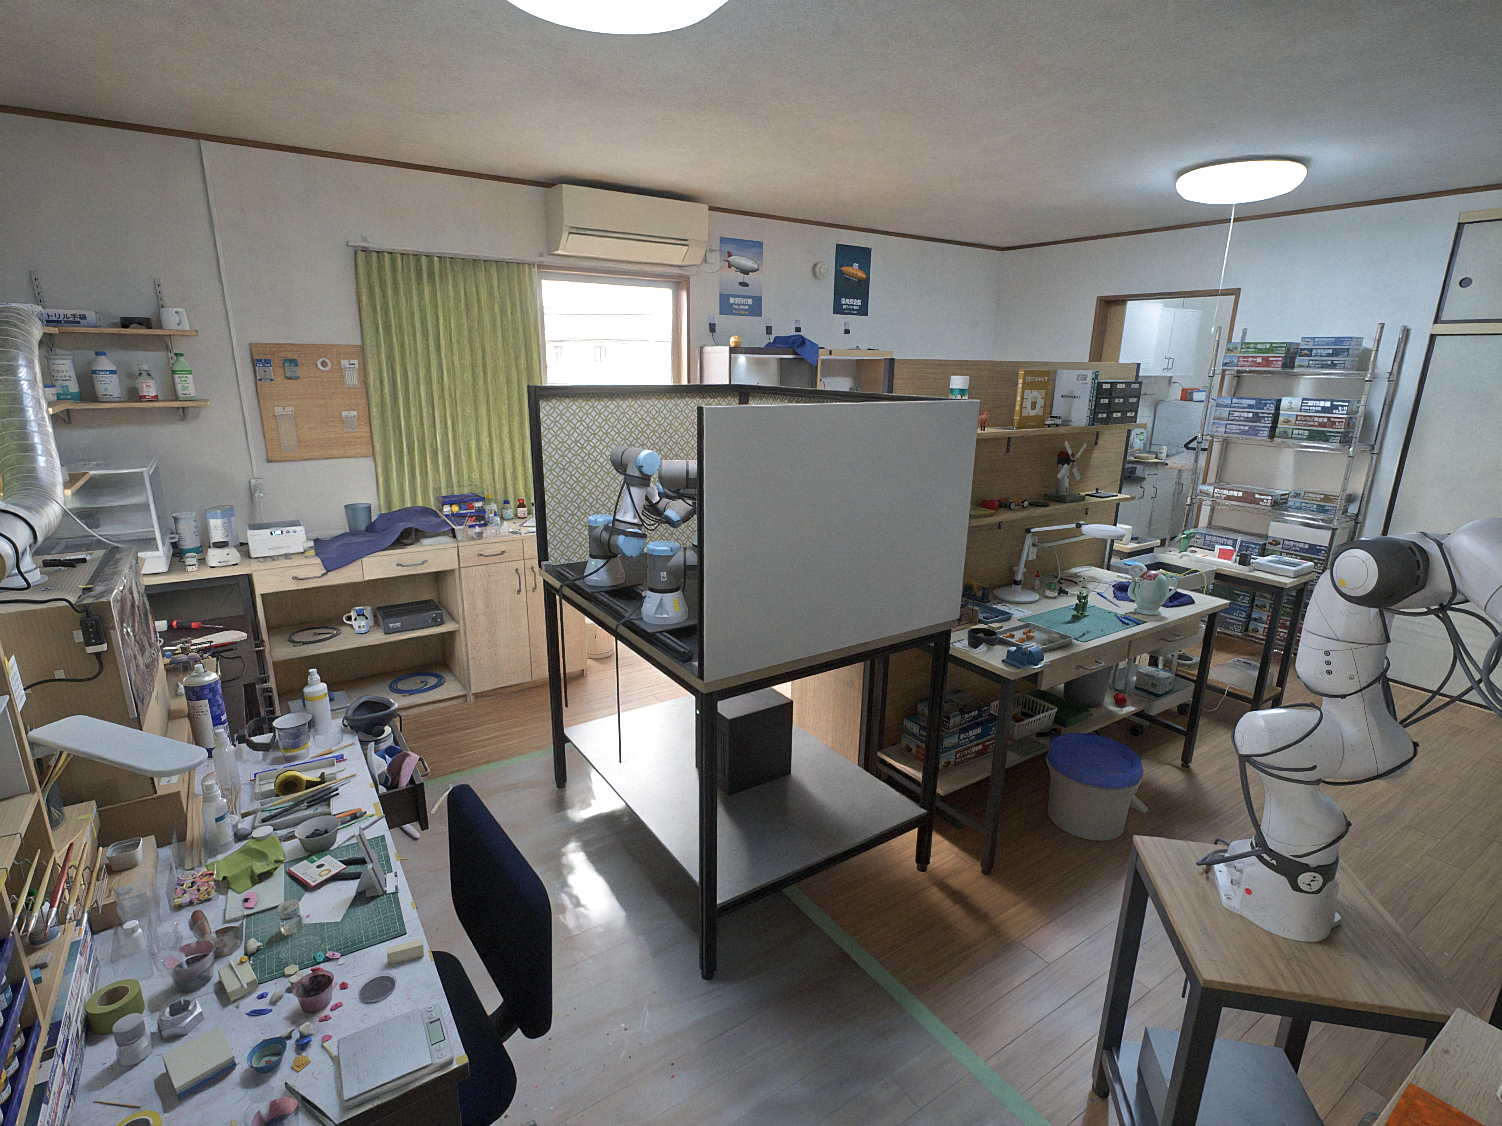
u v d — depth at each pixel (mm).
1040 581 3137
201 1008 1064
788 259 4558
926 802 2376
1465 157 2971
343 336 3371
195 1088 942
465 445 3750
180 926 1214
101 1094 939
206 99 2541
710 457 1615
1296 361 3907
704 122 2696
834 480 1825
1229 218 4284
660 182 3642
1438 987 1190
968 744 2699
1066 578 3187
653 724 2906
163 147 2898
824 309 4790
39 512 1497
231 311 3121
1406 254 3679
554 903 2278
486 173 3522
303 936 1192
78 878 946
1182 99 2377
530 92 2418
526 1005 1232
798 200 4002
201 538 3252
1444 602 1082
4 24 1973
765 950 2112
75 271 2842
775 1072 1752
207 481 3218
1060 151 2986
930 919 2240
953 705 2728
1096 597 2935
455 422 3686
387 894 1290
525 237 3699
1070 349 5209
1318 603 1202
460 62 2178
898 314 5141
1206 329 7367
